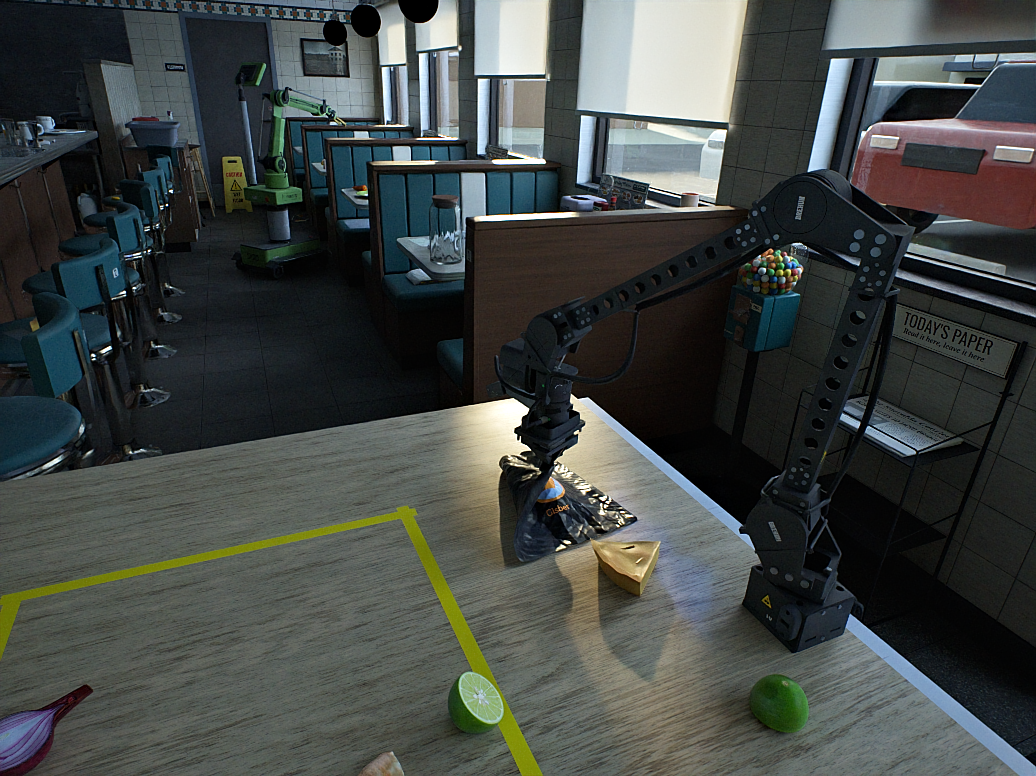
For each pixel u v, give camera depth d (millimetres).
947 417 1903
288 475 1166
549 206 3910
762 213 714
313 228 6884
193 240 5861
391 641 826
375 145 5067
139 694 744
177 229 5777
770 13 2301
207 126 7562
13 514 1039
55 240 4083
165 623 842
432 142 5166
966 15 1687
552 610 884
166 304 4514
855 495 2110
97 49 6893
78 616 848
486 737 708
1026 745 1606
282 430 2938
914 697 772
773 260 2092
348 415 3090
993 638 1859
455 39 5247
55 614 850
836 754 702
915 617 1993
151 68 7135
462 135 5469
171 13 7011
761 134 2416
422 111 6530
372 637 831
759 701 733
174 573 927
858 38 1977
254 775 662
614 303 888
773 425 2563
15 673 765
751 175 2491
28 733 659
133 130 5398
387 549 989
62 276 1625
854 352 713
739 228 750
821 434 765
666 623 868
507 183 3760
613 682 779
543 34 3847
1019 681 1783
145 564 942
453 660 802
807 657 823
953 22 1718
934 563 2004
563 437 1029
